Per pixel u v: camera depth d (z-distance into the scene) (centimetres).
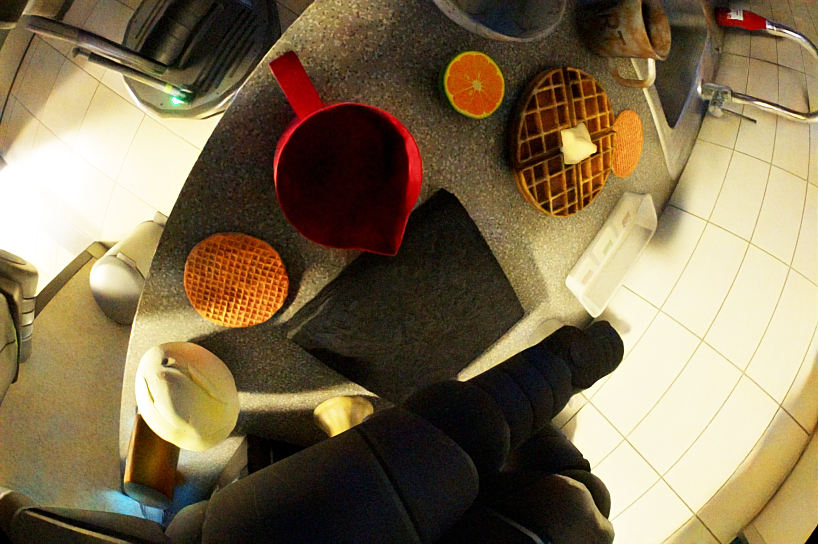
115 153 73.4
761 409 16.7
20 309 7.9
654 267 43.1
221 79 63.4
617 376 40.1
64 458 22.5
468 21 16.3
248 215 22.6
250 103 19.1
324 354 27.4
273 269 24.8
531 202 30.4
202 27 51.9
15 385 19.7
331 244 15.9
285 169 22.1
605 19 20.5
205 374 20.8
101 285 58.5
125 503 28.8
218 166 20.1
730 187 33.7
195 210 20.7
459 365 35.0
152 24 46.4
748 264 27.5
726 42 35.6
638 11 16.5
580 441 38.7
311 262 26.3
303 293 27.2
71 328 49.4
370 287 26.1
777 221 23.5
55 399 30.8
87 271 68.4
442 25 21.1
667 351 35.0
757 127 28.7
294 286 26.6
